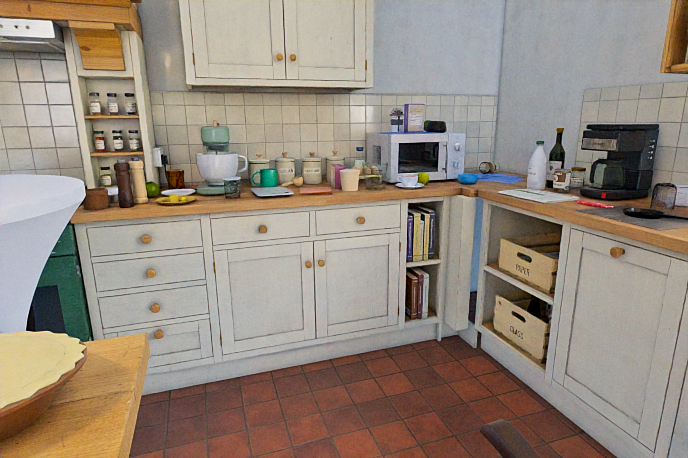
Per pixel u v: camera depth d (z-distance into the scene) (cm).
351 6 211.9
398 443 170.6
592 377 165.3
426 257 232.2
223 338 203.0
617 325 153.0
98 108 191.7
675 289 132.0
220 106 231.8
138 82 191.4
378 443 170.7
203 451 167.3
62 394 58.2
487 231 219.2
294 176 238.3
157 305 186.1
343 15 211.6
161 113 223.2
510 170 282.5
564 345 176.1
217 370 211.0
